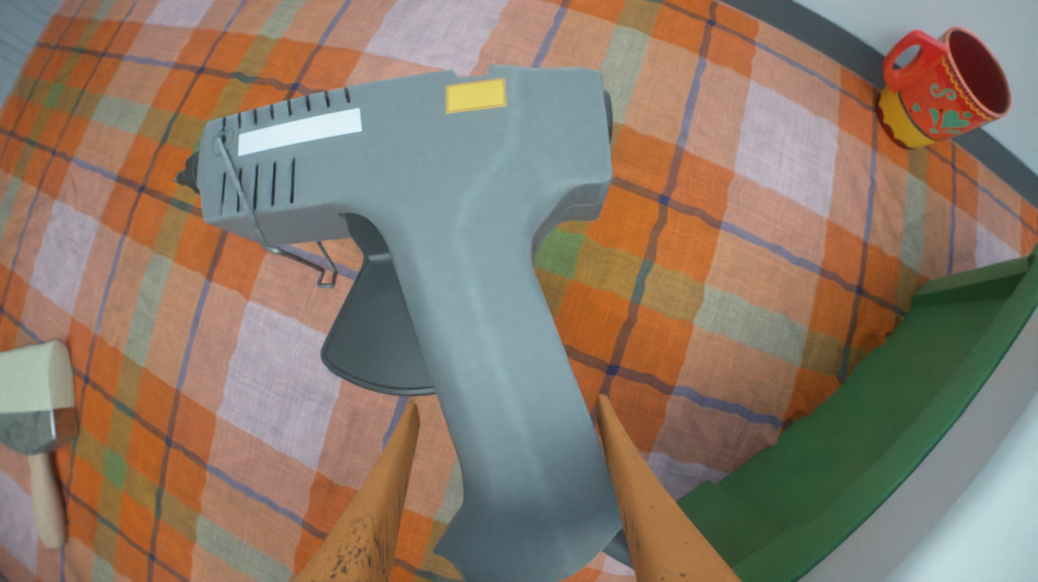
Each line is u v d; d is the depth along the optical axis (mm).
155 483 269
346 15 314
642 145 308
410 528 276
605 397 147
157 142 298
